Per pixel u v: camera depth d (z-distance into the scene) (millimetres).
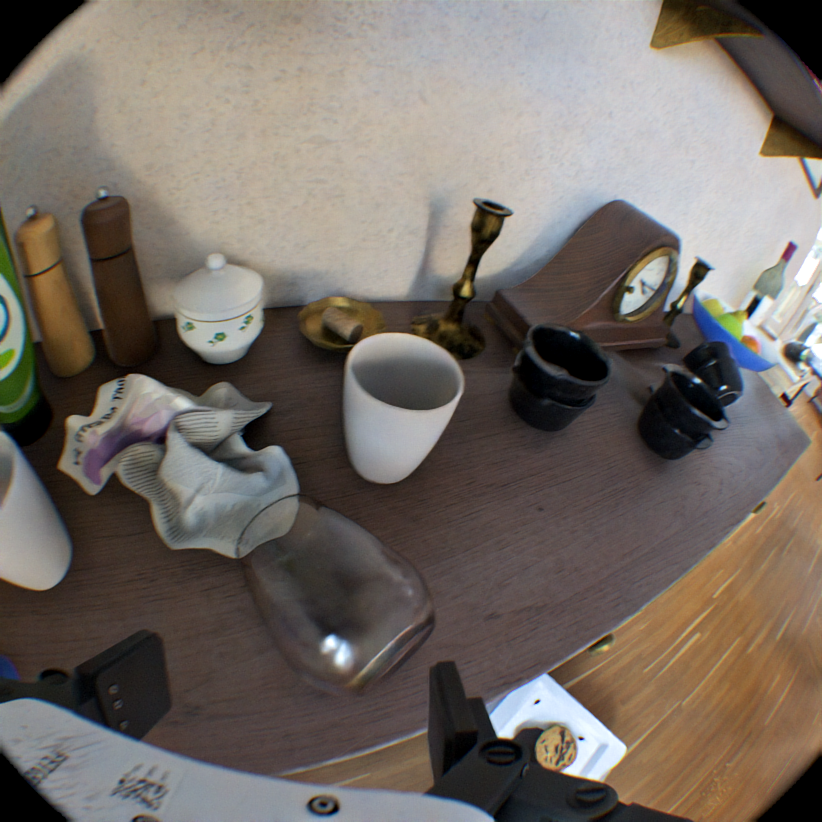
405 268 496
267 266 420
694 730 857
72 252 295
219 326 320
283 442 326
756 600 1267
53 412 279
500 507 331
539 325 383
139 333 323
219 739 168
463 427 385
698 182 527
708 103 388
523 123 381
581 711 792
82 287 329
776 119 401
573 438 411
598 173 467
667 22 251
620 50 311
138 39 169
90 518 234
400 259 483
